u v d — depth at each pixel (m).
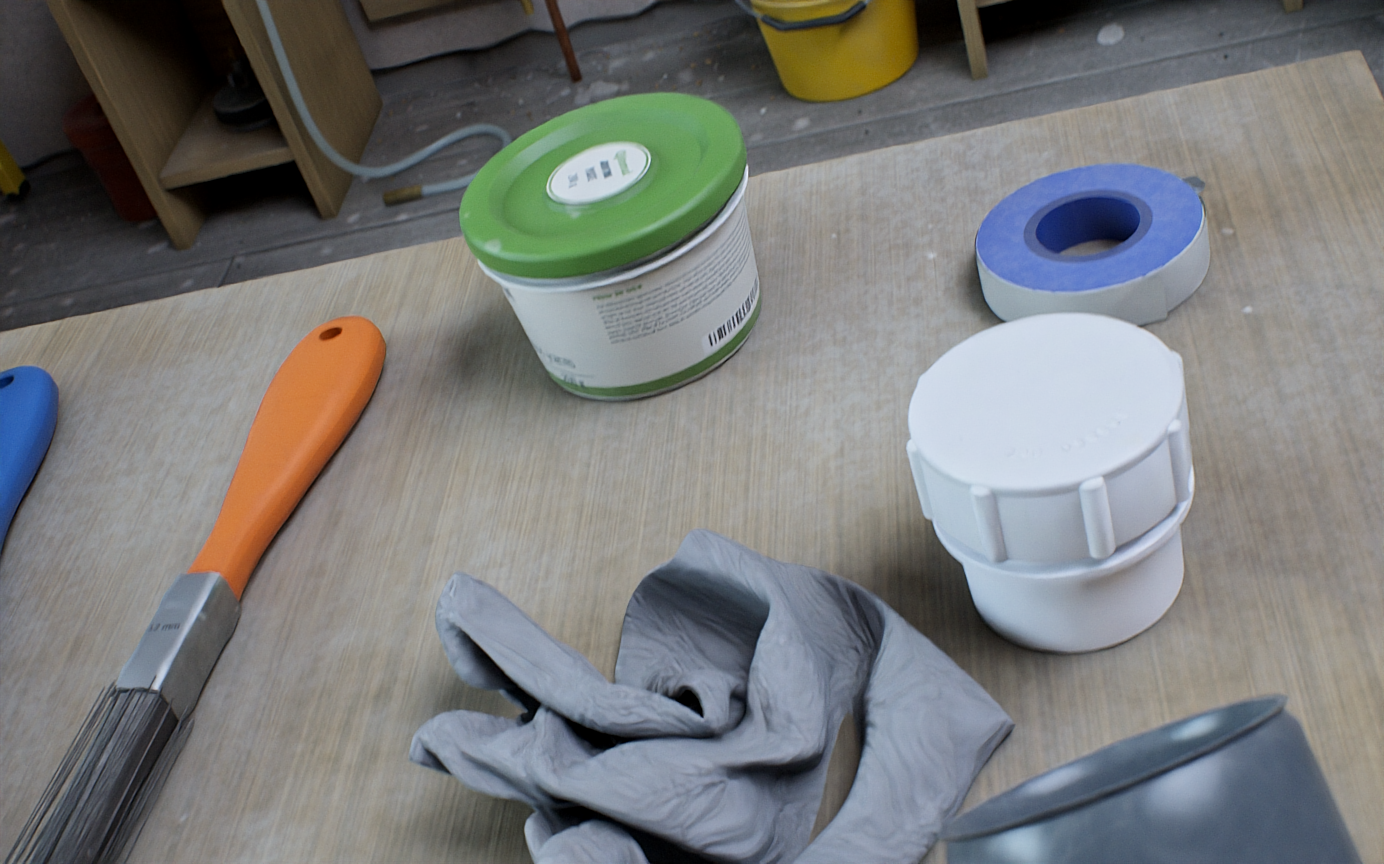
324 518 0.442
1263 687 0.320
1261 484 0.360
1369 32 1.850
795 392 0.428
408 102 2.389
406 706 0.380
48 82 2.438
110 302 2.179
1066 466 0.309
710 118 0.440
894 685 0.329
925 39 2.113
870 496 0.391
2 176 2.439
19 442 0.488
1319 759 0.305
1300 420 0.371
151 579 0.442
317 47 2.214
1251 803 0.194
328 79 2.232
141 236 2.298
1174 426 0.311
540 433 0.444
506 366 0.472
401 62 2.378
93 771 0.371
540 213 0.433
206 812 0.372
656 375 0.437
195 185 2.272
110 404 0.516
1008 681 0.338
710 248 0.424
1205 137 0.463
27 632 0.440
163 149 2.205
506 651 0.338
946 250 0.456
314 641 0.406
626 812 0.307
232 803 0.372
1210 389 0.386
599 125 0.459
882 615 0.347
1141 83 1.899
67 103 2.457
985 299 0.435
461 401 0.465
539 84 2.319
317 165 2.153
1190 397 0.386
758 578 0.352
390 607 0.407
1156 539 0.321
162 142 2.206
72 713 0.410
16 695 0.421
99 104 2.264
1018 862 0.199
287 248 2.159
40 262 2.323
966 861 0.206
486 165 0.454
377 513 0.437
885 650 0.338
